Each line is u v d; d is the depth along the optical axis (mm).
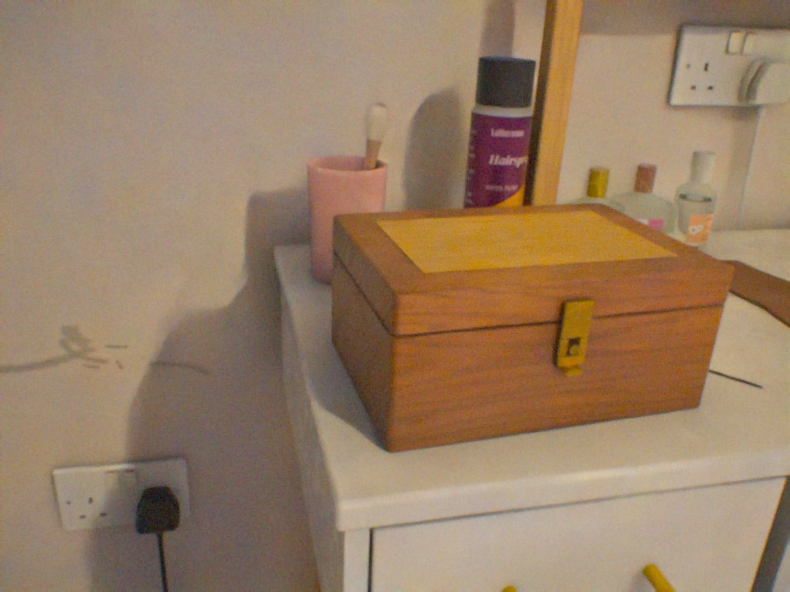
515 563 416
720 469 419
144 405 797
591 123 789
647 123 805
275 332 800
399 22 699
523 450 415
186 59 668
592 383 431
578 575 433
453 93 740
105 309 744
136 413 799
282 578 943
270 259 764
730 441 434
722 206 873
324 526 468
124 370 775
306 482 577
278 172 730
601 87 775
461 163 772
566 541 418
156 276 743
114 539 858
